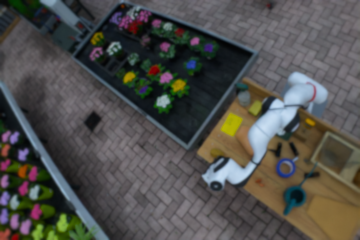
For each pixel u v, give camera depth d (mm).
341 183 1174
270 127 980
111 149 2856
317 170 1247
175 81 1874
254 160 1053
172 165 2505
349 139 1139
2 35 5295
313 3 2620
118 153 2798
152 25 2300
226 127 1538
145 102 2034
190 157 2468
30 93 3967
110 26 2638
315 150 1213
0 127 2727
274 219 1969
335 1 2523
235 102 1582
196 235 2152
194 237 2151
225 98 1713
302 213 1195
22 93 4077
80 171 2905
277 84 2426
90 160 2919
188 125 1812
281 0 2799
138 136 2788
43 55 4280
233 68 1857
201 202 2256
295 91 1033
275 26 2688
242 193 2157
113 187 2654
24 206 2110
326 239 1103
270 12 2794
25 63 4453
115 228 2458
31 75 4181
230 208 2141
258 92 1496
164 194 2417
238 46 1859
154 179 2516
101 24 2641
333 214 1125
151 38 2305
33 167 2098
